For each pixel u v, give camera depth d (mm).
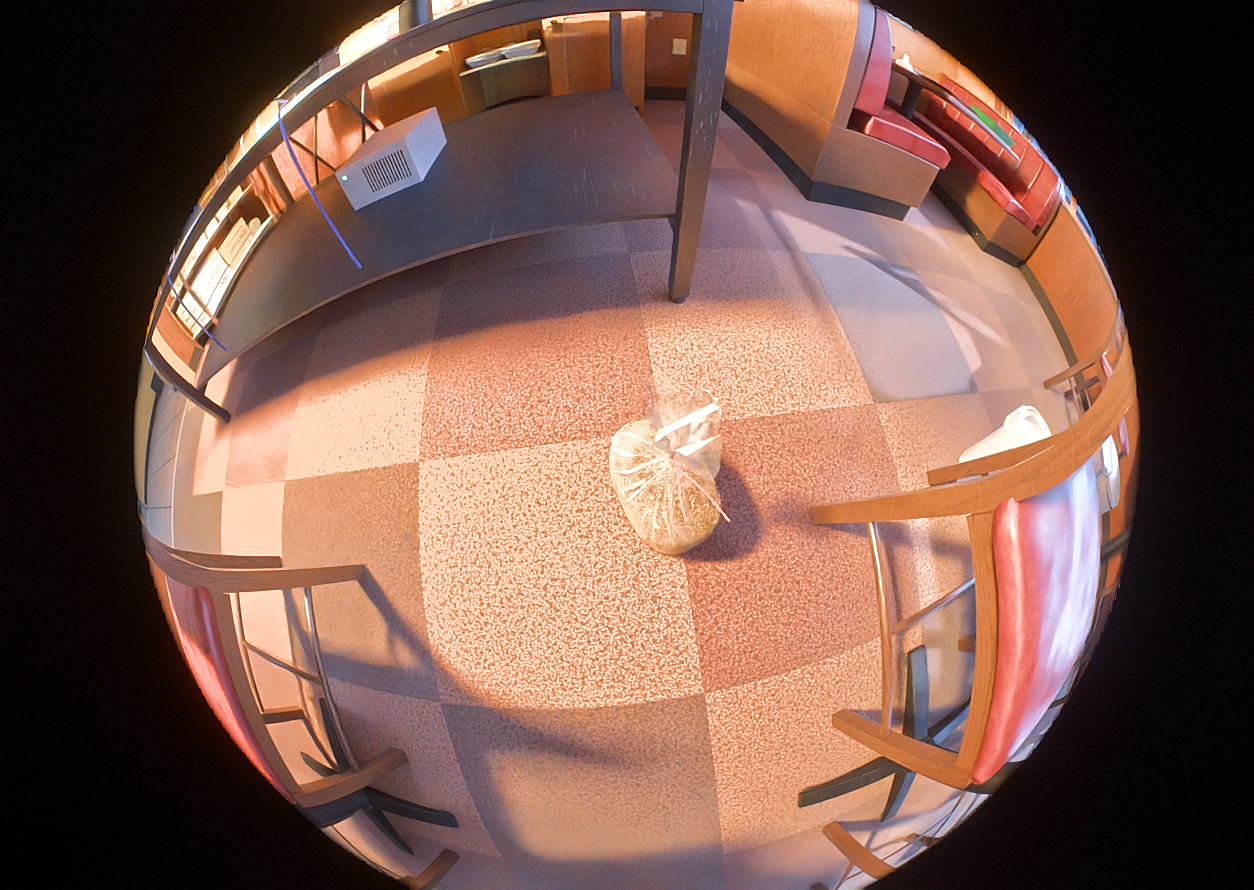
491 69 981
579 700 527
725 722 510
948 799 282
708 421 704
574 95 921
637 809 436
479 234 582
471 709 507
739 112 1178
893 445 690
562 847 381
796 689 527
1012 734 91
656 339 766
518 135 765
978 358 795
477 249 882
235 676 146
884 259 911
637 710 522
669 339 767
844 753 460
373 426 698
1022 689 117
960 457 675
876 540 451
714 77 297
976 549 249
